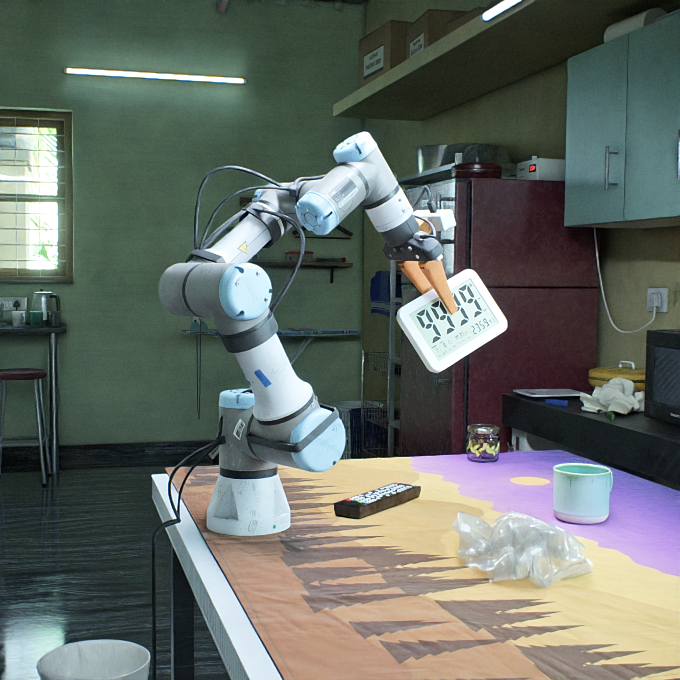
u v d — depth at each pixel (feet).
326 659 3.291
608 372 11.238
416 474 6.351
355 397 23.606
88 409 21.994
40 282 21.449
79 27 21.397
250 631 3.570
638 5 10.971
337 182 4.646
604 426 9.531
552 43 12.810
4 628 11.418
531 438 11.428
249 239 4.736
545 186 12.268
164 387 22.402
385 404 21.876
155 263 22.163
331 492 5.807
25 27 21.110
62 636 11.186
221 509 4.898
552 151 14.302
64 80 21.390
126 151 21.833
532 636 3.516
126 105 21.766
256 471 4.883
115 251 21.916
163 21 21.852
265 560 4.421
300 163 22.874
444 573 4.251
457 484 6.058
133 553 14.515
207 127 22.261
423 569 4.306
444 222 4.950
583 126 11.357
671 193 9.726
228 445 4.893
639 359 12.190
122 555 14.407
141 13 21.717
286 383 4.508
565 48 13.085
